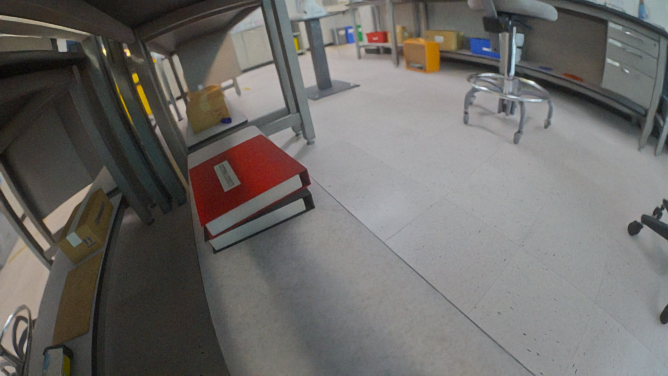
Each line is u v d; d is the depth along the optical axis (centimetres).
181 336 48.9
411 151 100.3
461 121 115.8
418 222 68.9
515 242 54.1
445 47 202.9
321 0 485.9
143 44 69.7
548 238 50.8
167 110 88.7
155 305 57.2
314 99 180.1
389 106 146.2
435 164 89.9
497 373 19.4
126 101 68.4
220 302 36.5
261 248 45.6
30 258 82.7
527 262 48.1
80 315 32.1
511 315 39.3
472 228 62.2
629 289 25.0
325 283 37.3
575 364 22.4
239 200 45.4
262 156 58.4
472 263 53.5
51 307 32.6
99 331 33.3
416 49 201.0
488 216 64.0
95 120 62.1
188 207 96.9
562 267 42.3
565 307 34.1
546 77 126.4
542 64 148.1
